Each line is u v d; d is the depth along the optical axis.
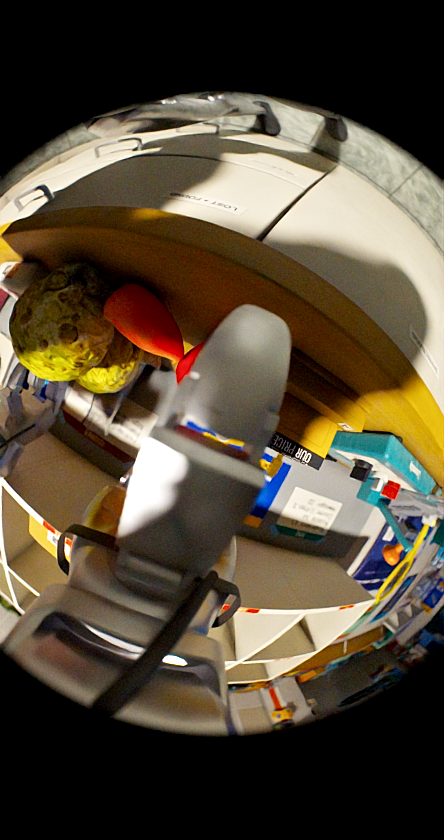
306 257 0.102
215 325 0.155
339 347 0.099
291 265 0.083
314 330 0.099
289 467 0.502
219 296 0.113
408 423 0.116
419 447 0.133
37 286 0.087
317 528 0.511
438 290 0.142
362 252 0.112
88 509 0.072
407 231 0.149
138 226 0.074
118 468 0.450
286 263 0.083
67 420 0.433
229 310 0.124
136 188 0.087
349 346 0.093
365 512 0.538
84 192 0.079
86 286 0.115
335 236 0.108
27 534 0.251
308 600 0.257
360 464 0.192
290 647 0.266
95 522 0.064
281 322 0.056
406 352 0.112
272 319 0.055
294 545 0.502
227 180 0.098
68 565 0.056
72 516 0.232
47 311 0.095
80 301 0.113
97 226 0.071
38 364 0.115
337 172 0.135
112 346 0.222
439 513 0.234
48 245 0.090
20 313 0.086
